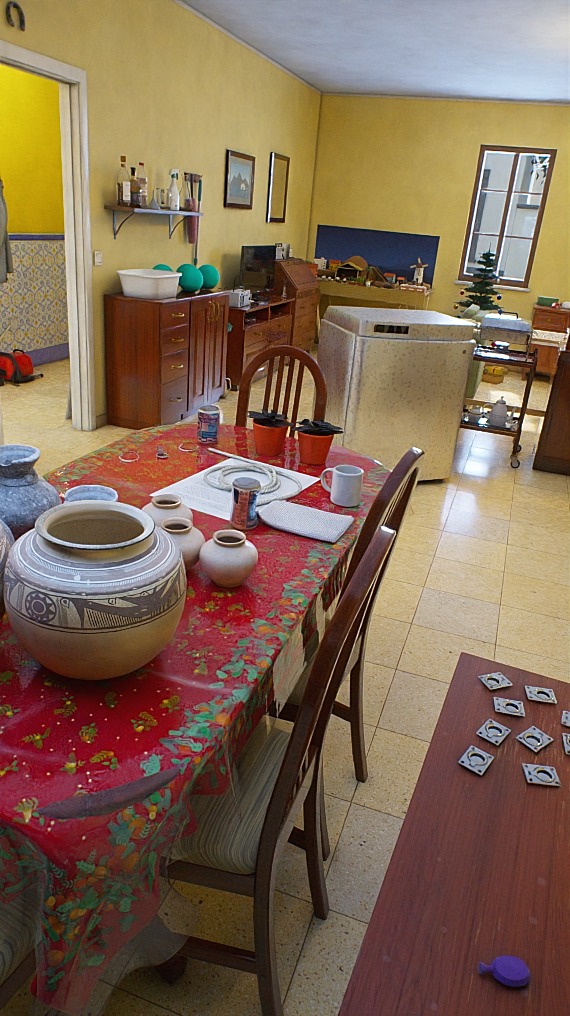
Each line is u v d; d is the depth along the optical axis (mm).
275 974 1275
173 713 1049
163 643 1078
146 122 4570
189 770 955
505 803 1248
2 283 5509
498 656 2620
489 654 2627
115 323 4539
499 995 933
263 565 1510
